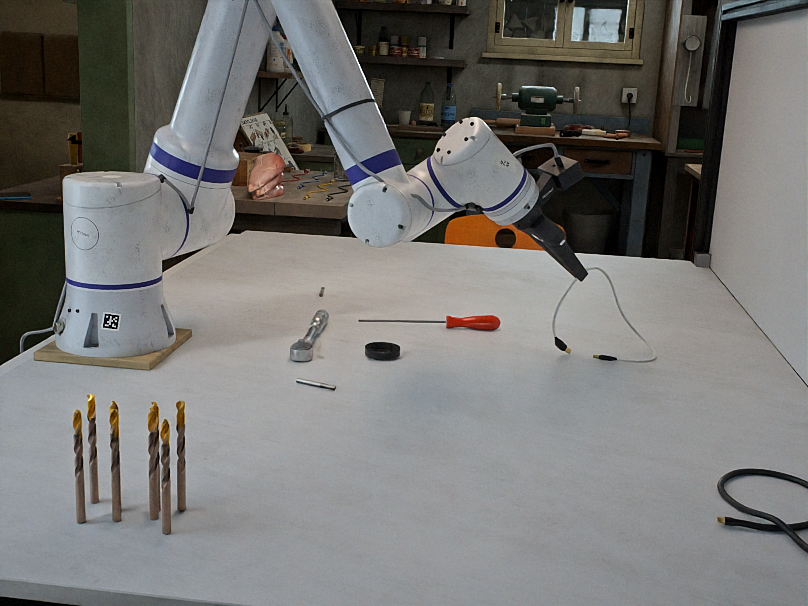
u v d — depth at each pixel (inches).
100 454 49.70
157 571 39.01
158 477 43.48
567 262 66.65
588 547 42.53
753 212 84.99
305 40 57.58
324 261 97.04
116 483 42.34
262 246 102.88
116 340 62.87
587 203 234.57
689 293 90.65
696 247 103.81
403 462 50.44
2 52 238.75
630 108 228.15
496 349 70.59
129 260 62.71
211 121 66.98
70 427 52.96
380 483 47.87
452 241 131.10
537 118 211.70
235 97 66.92
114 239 61.98
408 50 224.46
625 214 230.49
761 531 44.73
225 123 67.50
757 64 87.75
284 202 114.31
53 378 60.40
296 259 97.36
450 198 61.98
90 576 38.42
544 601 38.14
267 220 116.67
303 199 117.17
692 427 57.17
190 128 67.16
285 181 131.67
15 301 124.53
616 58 226.73
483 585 39.09
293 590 38.10
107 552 40.27
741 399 62.38
